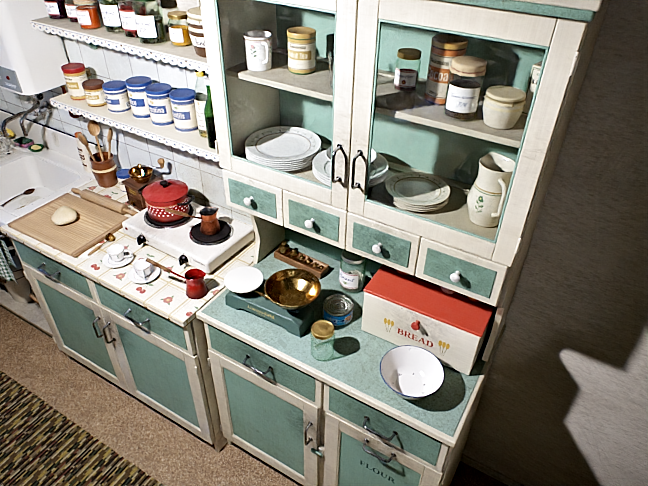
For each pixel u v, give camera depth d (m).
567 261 1.506
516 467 2.094
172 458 2.225
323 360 1.592
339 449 1.759
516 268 1.346
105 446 2.260
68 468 2.174
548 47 0.953
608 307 1.514
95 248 1.992
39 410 2.395
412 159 1.585
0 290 2.900
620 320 1.515
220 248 1.916
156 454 2.238
